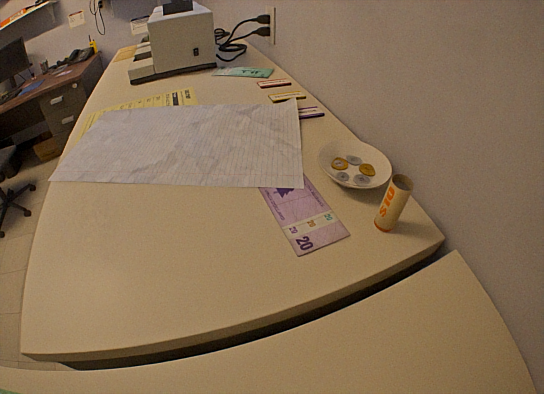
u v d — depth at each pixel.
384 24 0.307
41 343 0.188
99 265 0.269
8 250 1.220
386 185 0.364
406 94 0.318
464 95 0.228
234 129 0.459
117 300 0.241
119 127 0.485
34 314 0.210
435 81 0.263
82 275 0.257
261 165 0.390
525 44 0.130
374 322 0.228
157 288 0.255
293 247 0.292
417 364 0.191
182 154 0.414
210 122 0.482
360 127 0.446
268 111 0.506
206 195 0.351
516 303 0.189
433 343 0.203
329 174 0.344
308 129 0.465
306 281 0.264
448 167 0.281
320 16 0.450
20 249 1.241
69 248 0.282
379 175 0.359
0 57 1.219
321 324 0.231
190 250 0.291
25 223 1.399
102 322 0.221
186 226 0.314
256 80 0.628
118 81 0.692
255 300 0.250
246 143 0.428
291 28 0.581
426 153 0.313
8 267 1.130
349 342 0.216
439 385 0.170
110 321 0.223
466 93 0.225
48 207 0.331
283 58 0.679
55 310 0.220
